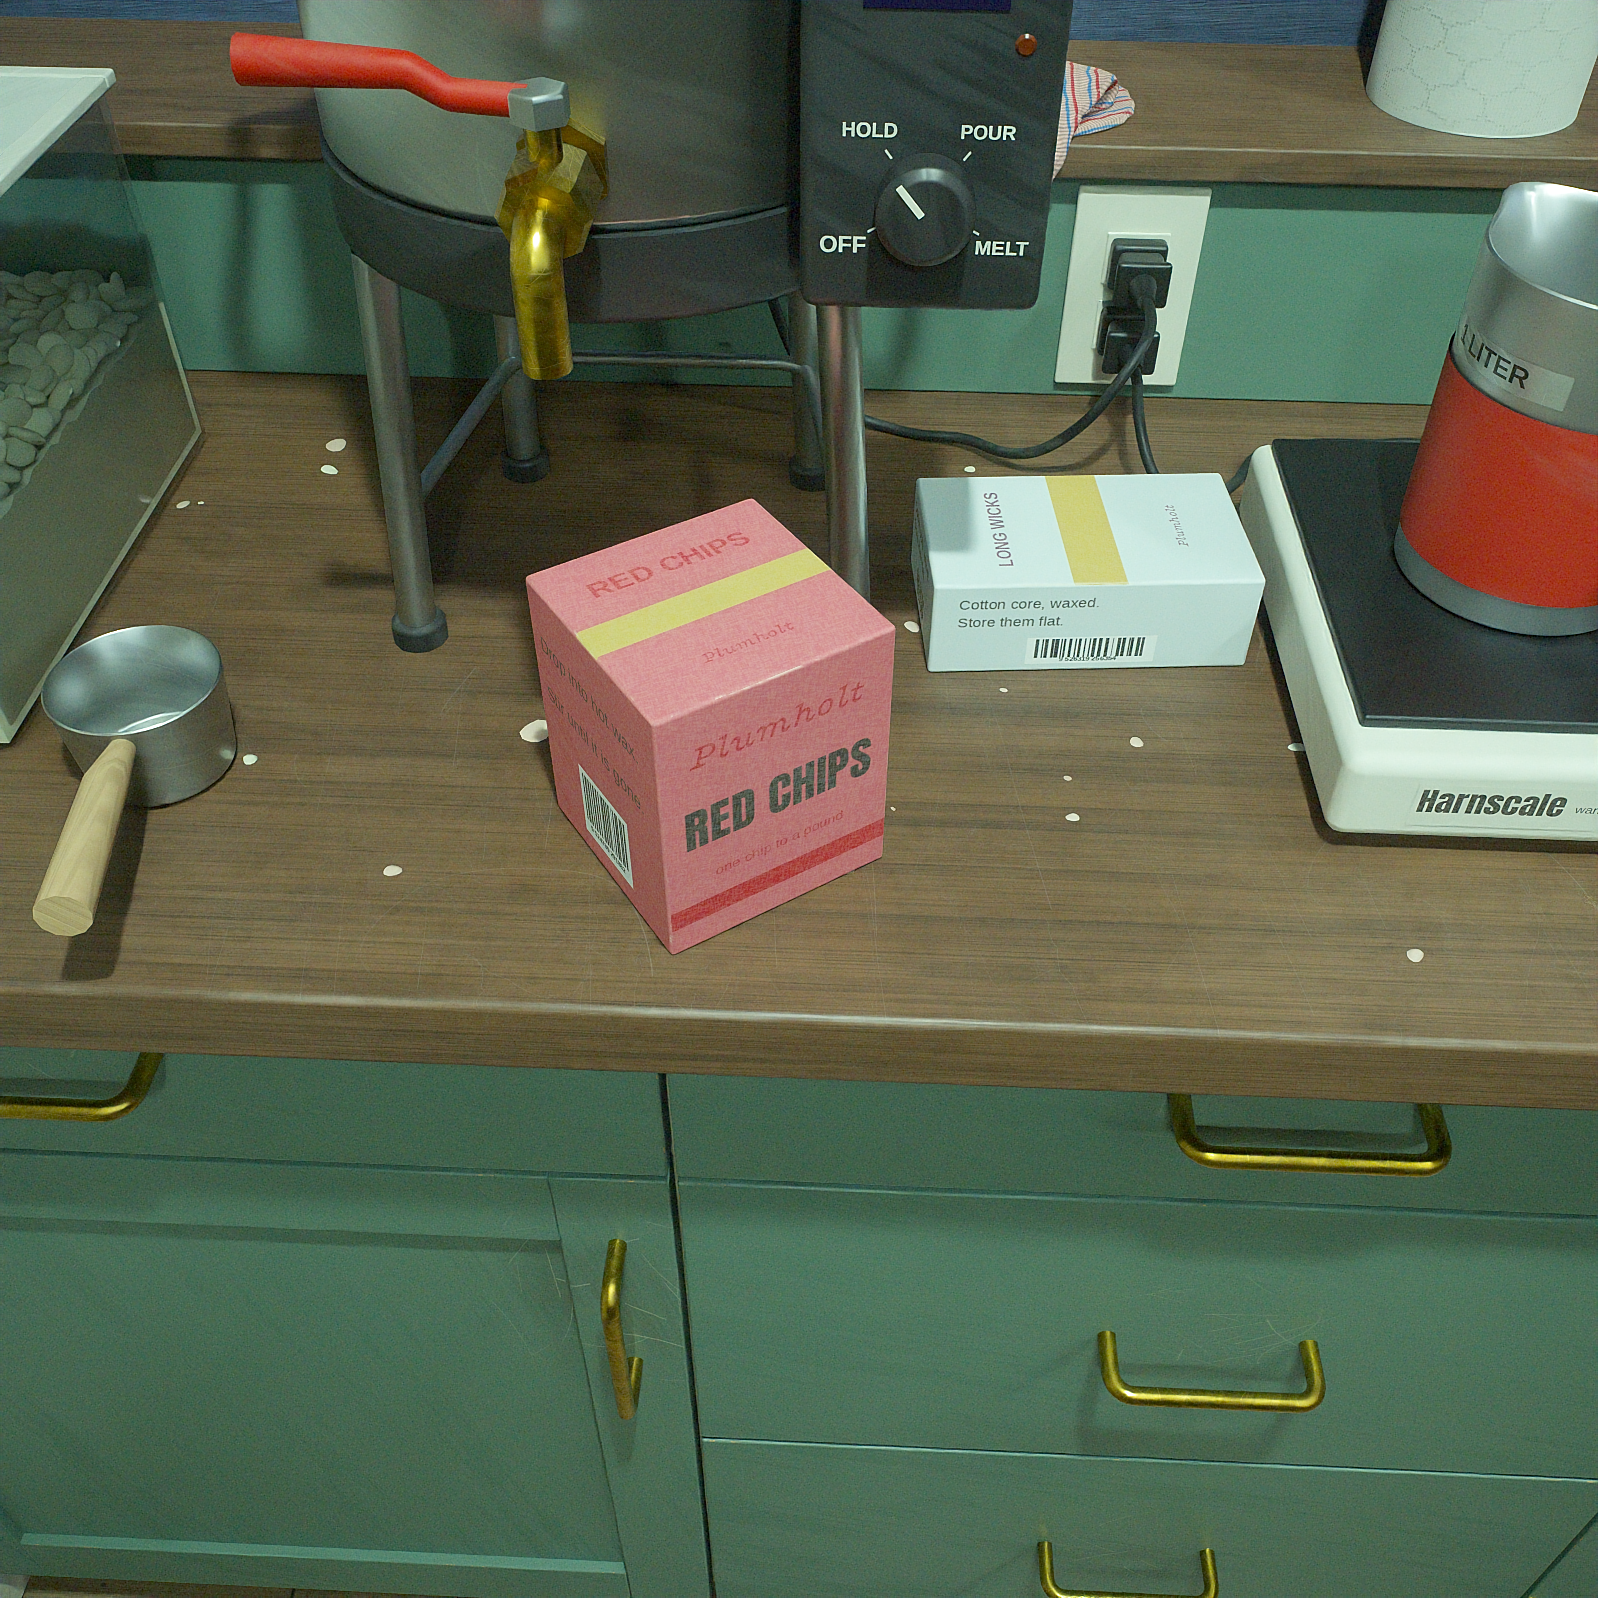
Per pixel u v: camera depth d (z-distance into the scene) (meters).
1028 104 0.505
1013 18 0.487
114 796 0.590
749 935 0.610
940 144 0.515
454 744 0.689
